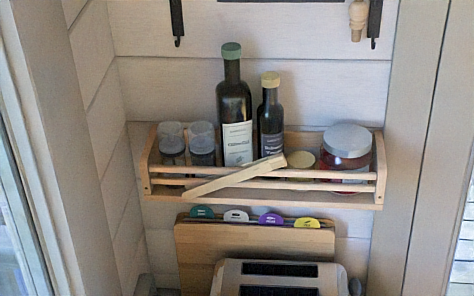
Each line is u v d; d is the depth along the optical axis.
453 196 1.291
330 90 1.198
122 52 1.196
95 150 1.105
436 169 1.257
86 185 1.009
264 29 1.139
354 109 1.216
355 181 1.183
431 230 1.348
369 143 1.162
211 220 1.393
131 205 1.348
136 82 1.232
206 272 1.460
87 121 1.061
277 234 1.368
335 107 1.218
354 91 1.194
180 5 1.122
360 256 1.437
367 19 1.108
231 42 1.118
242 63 1.184
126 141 1.296
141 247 1.441
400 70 1.138
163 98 1.247
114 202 1.227
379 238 1.374
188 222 1.382
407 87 1.156
